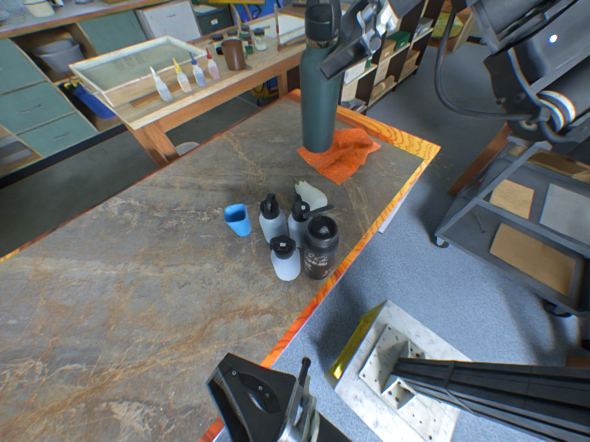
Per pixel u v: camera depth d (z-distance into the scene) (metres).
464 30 3.012
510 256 1.216
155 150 1.402
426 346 0.705
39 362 0.486
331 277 0.583
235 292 0.564
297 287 0.568
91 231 0.684
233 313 0.535
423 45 2.571
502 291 1.248
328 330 1.155
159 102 0.890
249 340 0.501
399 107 2.391
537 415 0.243
